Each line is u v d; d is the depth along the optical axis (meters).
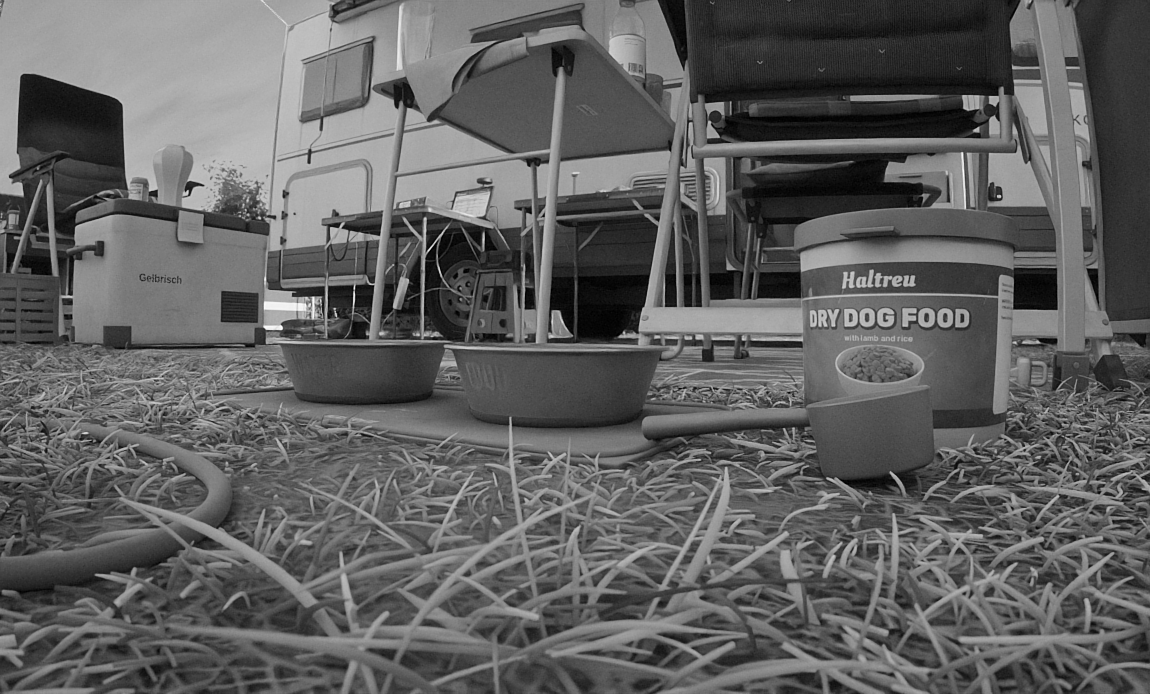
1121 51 0.774
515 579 0.148
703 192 1.301
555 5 3.622
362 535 0.191
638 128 1.276
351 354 0.491
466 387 0.436
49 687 0.082
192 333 1.738
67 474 0.204
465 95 1.087
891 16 0.868
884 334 0.339
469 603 0.136
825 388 0.373
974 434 0.328
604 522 0.196
